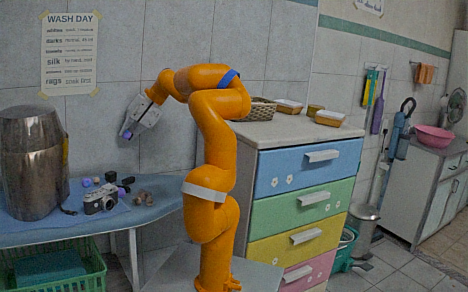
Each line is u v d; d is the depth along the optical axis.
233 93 0.906
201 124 0.849
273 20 1.537
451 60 2.706
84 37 1.114
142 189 1.216
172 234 1.613
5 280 1.083
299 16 1.611
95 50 1.153
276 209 1.272
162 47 1.297
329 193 1.372
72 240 1.329
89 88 1.187
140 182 1.271
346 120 2.075
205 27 1.367
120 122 1.301
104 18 1.132
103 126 1.267
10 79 1.008
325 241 1.540
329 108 1.951
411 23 2.193
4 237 0.805
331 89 1.911
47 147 0.891
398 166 2.470
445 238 2.599
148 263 1.588
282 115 1.534
